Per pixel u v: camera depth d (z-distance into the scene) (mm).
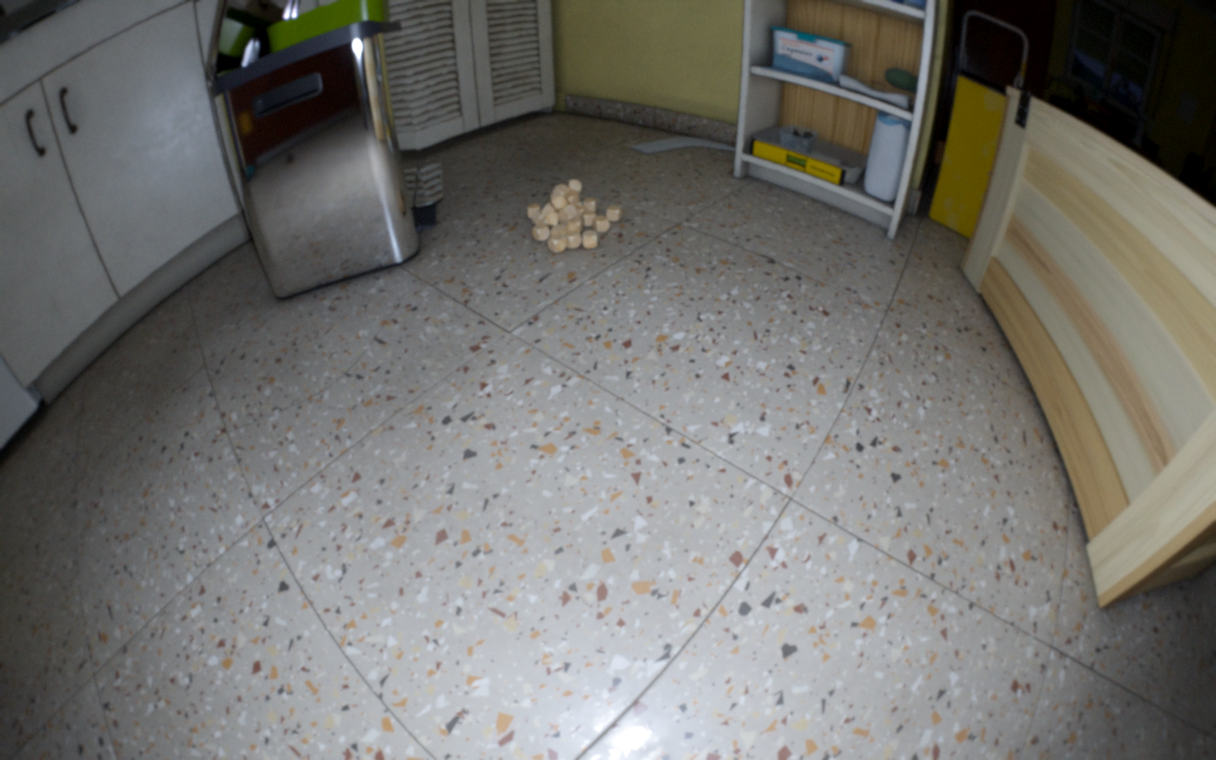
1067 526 352
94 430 483
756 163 972
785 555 398
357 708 285
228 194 801
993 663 268
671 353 595
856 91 750
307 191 616
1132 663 182
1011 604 308
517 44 1246
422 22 959
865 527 409
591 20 1215
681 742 280
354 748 256
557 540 420
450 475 470
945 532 389
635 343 609
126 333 709
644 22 1120
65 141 349
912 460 461
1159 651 168
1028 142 473
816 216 897
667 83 1220
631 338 616
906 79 714
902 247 825
